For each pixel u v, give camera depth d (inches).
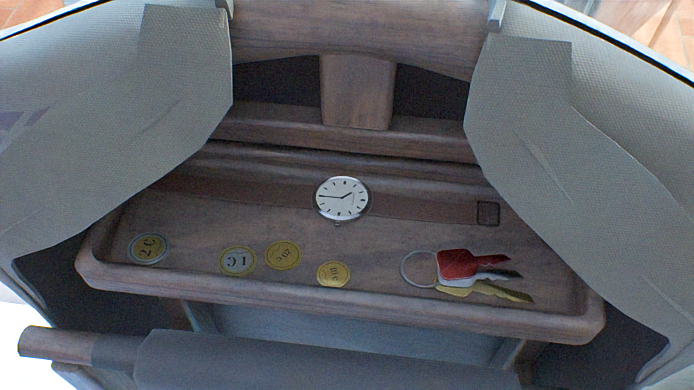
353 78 13.61
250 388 16.04
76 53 12.72
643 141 12.33
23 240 14.42
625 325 20.37
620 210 12.23
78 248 21.28
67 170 13.16
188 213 16.39
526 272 15.41
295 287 14.45
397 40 12.10
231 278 14.58
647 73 12.01
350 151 15.86
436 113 17.30
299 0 11.86
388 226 16.18
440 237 15.99
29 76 13.09
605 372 21.44
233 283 14.51
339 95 14.12
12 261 15.16
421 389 15.75
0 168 13.30
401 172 16.72
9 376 50.96
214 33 11.93
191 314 26.64
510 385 15.88
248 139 15.95
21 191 13.56
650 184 11.93
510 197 12.67
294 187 16.68
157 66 12.32
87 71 12.88
